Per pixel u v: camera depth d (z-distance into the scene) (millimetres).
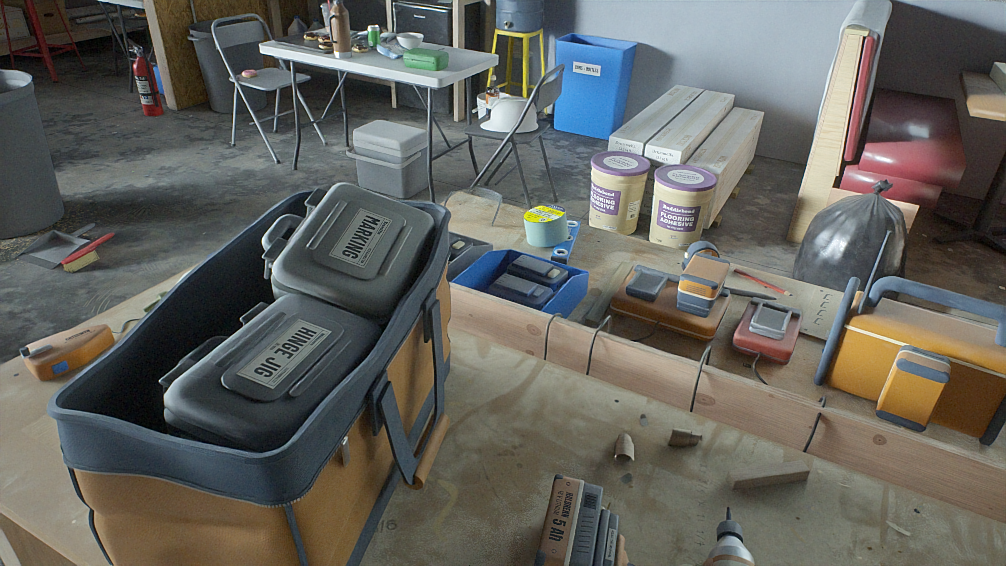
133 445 583
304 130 4758
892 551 817
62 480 863
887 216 2872
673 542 816
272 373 641
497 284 1454
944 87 3985
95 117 4829
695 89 4454
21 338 2639
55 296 2893
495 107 3507
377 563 777
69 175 3962
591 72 4624
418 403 919
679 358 1142
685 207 3277
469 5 4873
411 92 5107
